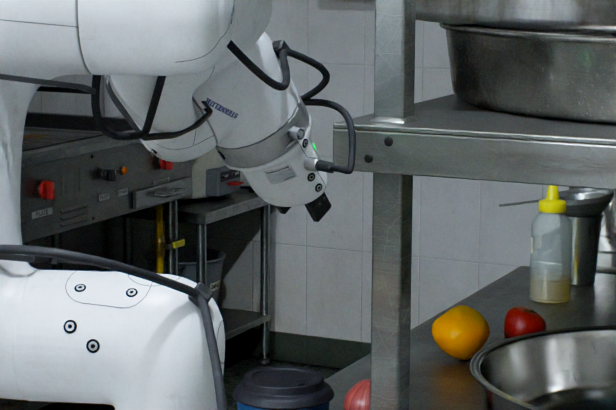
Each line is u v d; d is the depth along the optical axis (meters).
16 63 0.961
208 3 0.944
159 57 0.954
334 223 5.204
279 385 1.484
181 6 0.938
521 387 1.714
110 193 4.351
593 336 1.762
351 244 5.188
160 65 0.960
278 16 5.184
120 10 0.941
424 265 5.087
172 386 0.937
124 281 0.956
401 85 1.351
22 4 0.948
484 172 1.302
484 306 2.368
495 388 1.523
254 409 1.483
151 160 4.535
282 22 5.180
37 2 0.947
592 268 2.510
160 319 0.938
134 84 1.106
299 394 1.480
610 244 2.775
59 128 4.545
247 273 5.372
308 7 5.133
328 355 5.283
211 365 0.907
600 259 2.721
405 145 1.329
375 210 1.378
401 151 1.331
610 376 1.766
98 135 4.377
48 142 4.215
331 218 5.206
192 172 4.959
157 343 0.935
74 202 4.195
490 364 1.659
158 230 4.704
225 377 5.164
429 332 2.209
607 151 1.255
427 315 5.108
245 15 1.094
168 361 0.935
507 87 1.413
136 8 0.940
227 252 5.393
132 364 0.935
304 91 5.182
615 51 1.321
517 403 1.477
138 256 5.550
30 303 0.947
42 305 0.946
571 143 1.268
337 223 5.199
